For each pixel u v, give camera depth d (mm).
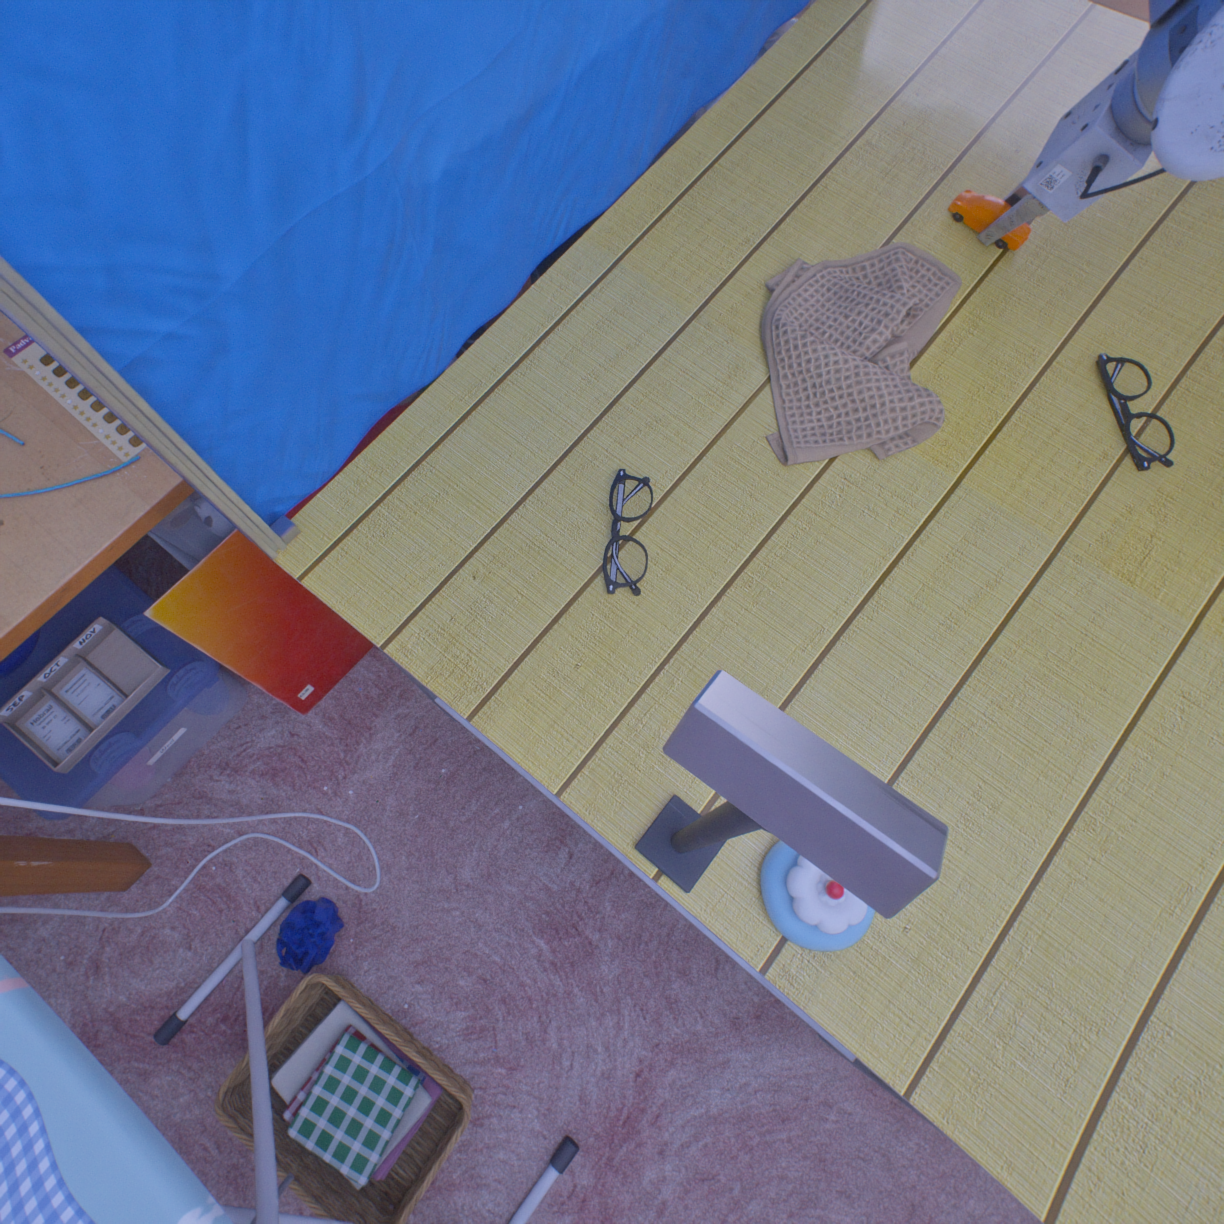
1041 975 660
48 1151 595
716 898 680
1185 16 665
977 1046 643
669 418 837
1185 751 718
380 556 788
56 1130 599
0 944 1459
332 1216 1223
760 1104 1362
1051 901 678
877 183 936
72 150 455
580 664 749
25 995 642
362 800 1532
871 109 973
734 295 887
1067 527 791
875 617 762
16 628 866
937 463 816
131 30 446
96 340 534
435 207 710
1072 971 661
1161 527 790
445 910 1466
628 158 901
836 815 245
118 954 1450
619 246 911
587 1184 1328
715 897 681
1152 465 812
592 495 809
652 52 816
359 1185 1270
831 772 254
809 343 816
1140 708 731
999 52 997
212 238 550
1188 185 925
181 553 1398
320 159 581
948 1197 1321
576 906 1465
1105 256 897
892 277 867
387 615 768
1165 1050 644
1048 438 824
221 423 664
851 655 750
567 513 802
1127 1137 626
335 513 804
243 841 1510
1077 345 860
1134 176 931
